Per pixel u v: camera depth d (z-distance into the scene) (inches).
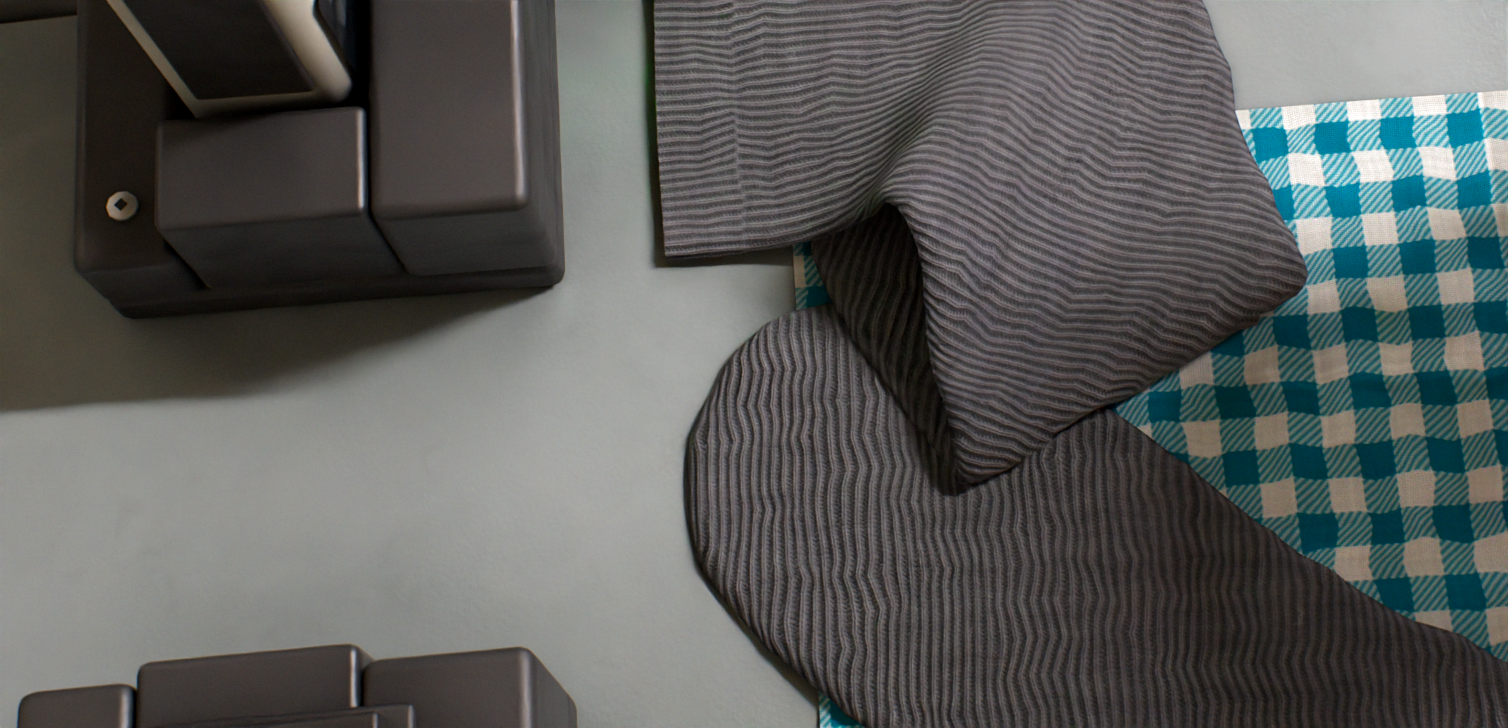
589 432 23.31
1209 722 22.36
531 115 22.11
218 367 23.53
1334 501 23.00
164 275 22.51
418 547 23.04
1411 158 23.90
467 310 23.64
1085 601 22.60
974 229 22.89
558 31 24.40
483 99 21.88
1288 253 23.17
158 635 22.86
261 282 23.02
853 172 23.57
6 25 24.48
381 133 21.80
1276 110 24.05
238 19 20.31
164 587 22.98
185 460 23.29
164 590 22.97
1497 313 23.46
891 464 23.02
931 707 22.39
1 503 23.21
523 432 23.32
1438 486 23.02
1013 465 22.84
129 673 22.77
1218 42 24.28
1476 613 22.72
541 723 20.38
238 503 23.18
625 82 24.25
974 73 23.37
